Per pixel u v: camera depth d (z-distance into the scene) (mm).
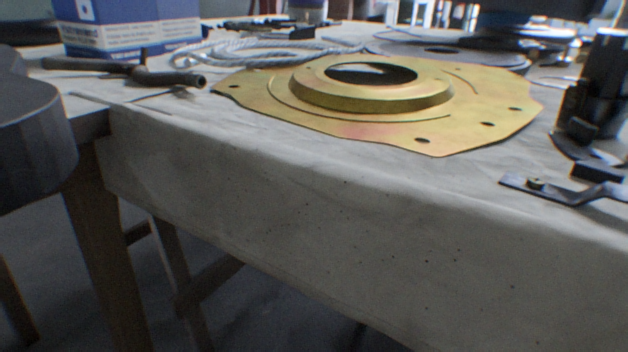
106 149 389
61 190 383
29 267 1262
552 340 210
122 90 413
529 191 233
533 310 209
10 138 191
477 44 746
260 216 301
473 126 330
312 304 1159
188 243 1407
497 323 224
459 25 6794
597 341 197
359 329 1080
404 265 243
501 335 225
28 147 201
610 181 244
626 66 299
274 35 882
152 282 1219
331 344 1032
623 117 323
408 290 250
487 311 224
